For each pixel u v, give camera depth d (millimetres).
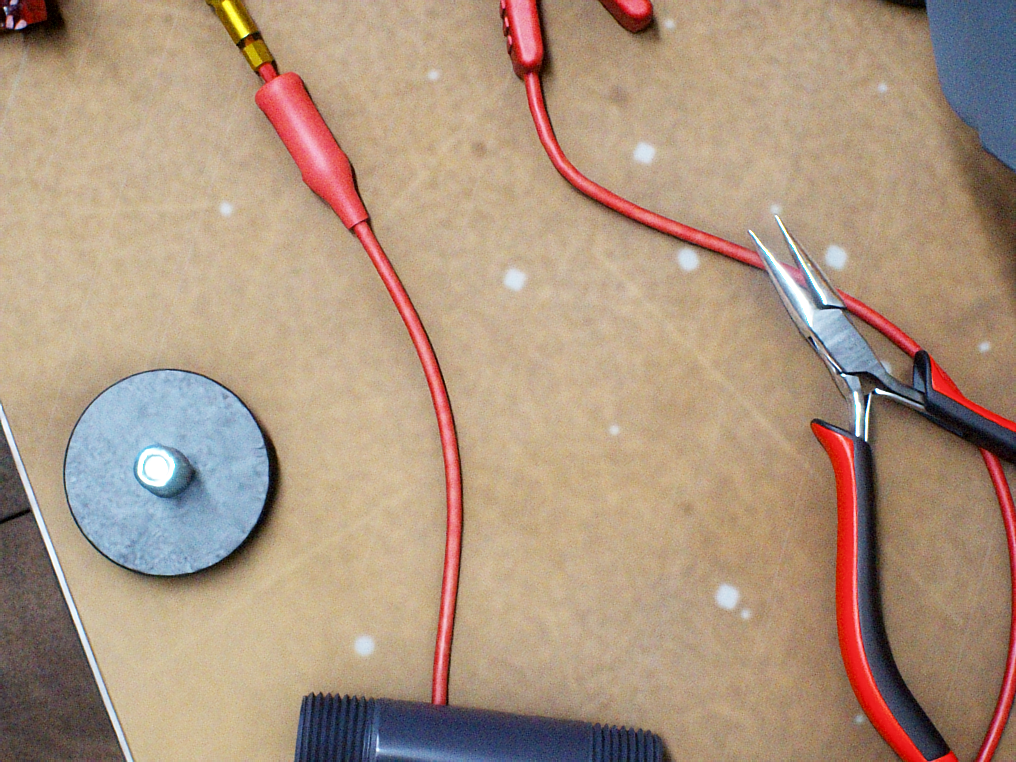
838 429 487
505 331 499
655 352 500
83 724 1371
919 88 508
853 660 484
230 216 499
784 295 494
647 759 474
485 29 505
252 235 499
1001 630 498
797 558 498
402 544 494
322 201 500
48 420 494
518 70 497
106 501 483
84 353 495
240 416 486
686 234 498
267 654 491
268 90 492
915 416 501
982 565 499
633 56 506
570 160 503
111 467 484
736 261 503
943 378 490
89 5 502
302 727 470
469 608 494
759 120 506
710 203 504
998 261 505
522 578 495
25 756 1367
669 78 506
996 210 506
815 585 497
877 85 508
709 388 500
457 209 501
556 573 495
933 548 499
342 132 502
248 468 485
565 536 496
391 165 501
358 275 499
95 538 482
